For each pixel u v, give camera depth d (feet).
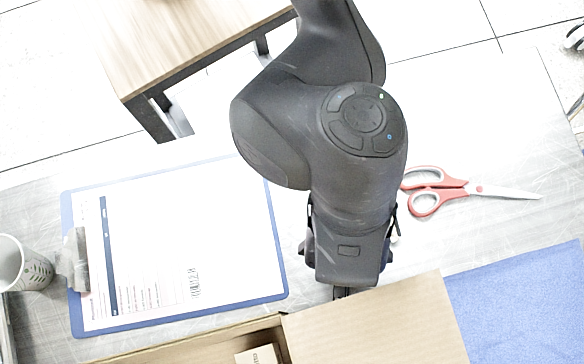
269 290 2.536
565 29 6.073
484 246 2.538
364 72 1.754
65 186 2.765
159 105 5.443
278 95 1.607
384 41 6.168
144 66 2.973
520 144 2.666
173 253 2.616
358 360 1.795
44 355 2.525
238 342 2.475
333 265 1.777
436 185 2.605
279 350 2.383
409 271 2.530
